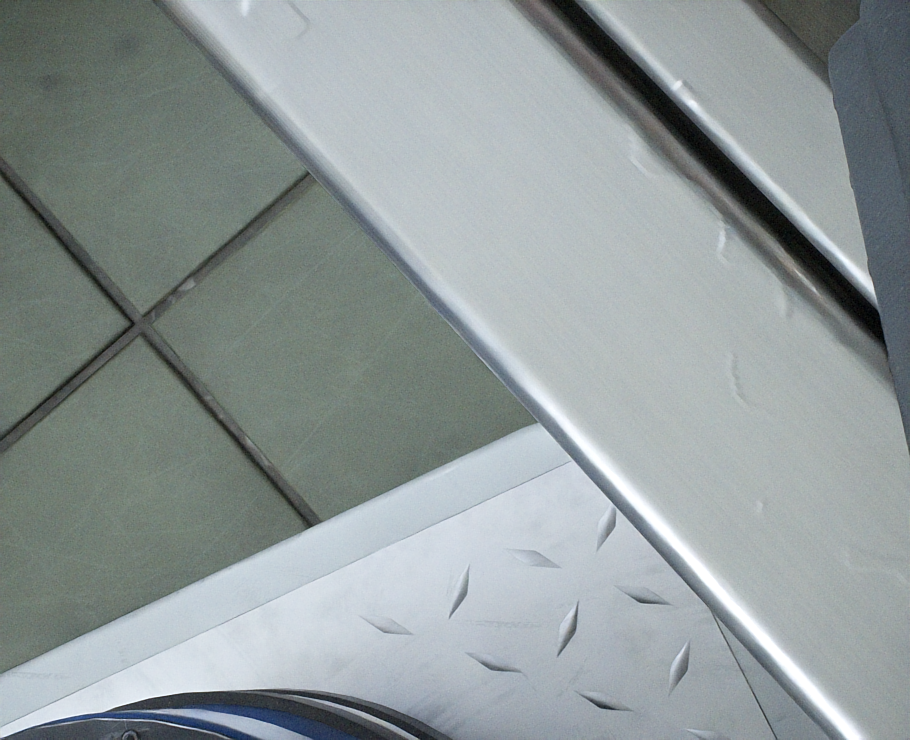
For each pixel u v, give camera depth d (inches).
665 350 10.42
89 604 47.55
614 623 33.94
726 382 10.35
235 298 47.30
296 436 46.77
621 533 34.02
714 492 10.32
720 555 10.29
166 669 35.55
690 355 10.40
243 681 35.24
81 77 48.50
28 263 48.47
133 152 48.09
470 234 10.68
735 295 10.37
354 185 10.85
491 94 10.71
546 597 34.21
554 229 10.59
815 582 10.19
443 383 46.12
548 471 34.36
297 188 47.29
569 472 34.28
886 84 5.11
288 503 46.72
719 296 10.38
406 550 34.78
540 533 34.31
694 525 10.33
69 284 48.21
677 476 10.37
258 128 47.47
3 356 48.44
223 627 35.38
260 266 47.23
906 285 4.65
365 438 46.42
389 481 46.23
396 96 10.82
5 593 48.02
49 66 48.70
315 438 46.67
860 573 10.14
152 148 48.00
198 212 47.65
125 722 28.65
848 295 11.87
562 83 10.63
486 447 34.68
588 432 10.48
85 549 47.66
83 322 48.07
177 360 47.62
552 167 10.62
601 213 10.54
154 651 35.65
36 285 48.39
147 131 48.05
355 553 35.00
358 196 10.84
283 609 35.17
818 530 10.20
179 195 47.77
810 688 10.17
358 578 34.93
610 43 11.07
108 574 47.50
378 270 46.62
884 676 10.08
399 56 10.83
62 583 47.73
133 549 47.41
